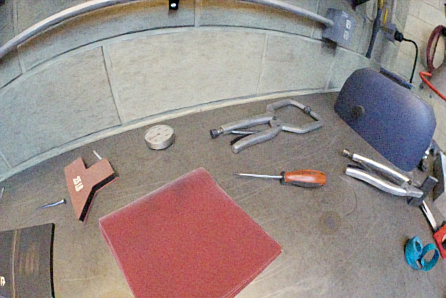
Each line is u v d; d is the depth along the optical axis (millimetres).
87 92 247
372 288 128
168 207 202
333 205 225
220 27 297
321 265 162
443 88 271
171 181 233
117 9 184
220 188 231
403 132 260
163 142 276
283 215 213
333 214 213
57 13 114
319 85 566
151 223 186
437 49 431
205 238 181
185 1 229
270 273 159
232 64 365
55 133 248
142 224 181
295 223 205
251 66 391
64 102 228
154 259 156
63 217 172
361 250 170
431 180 165
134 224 178
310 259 169
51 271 111
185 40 283
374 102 314
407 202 222
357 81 355
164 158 274
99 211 192
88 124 285
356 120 375
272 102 448
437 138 673
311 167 280
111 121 311
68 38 166
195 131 331
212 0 247
